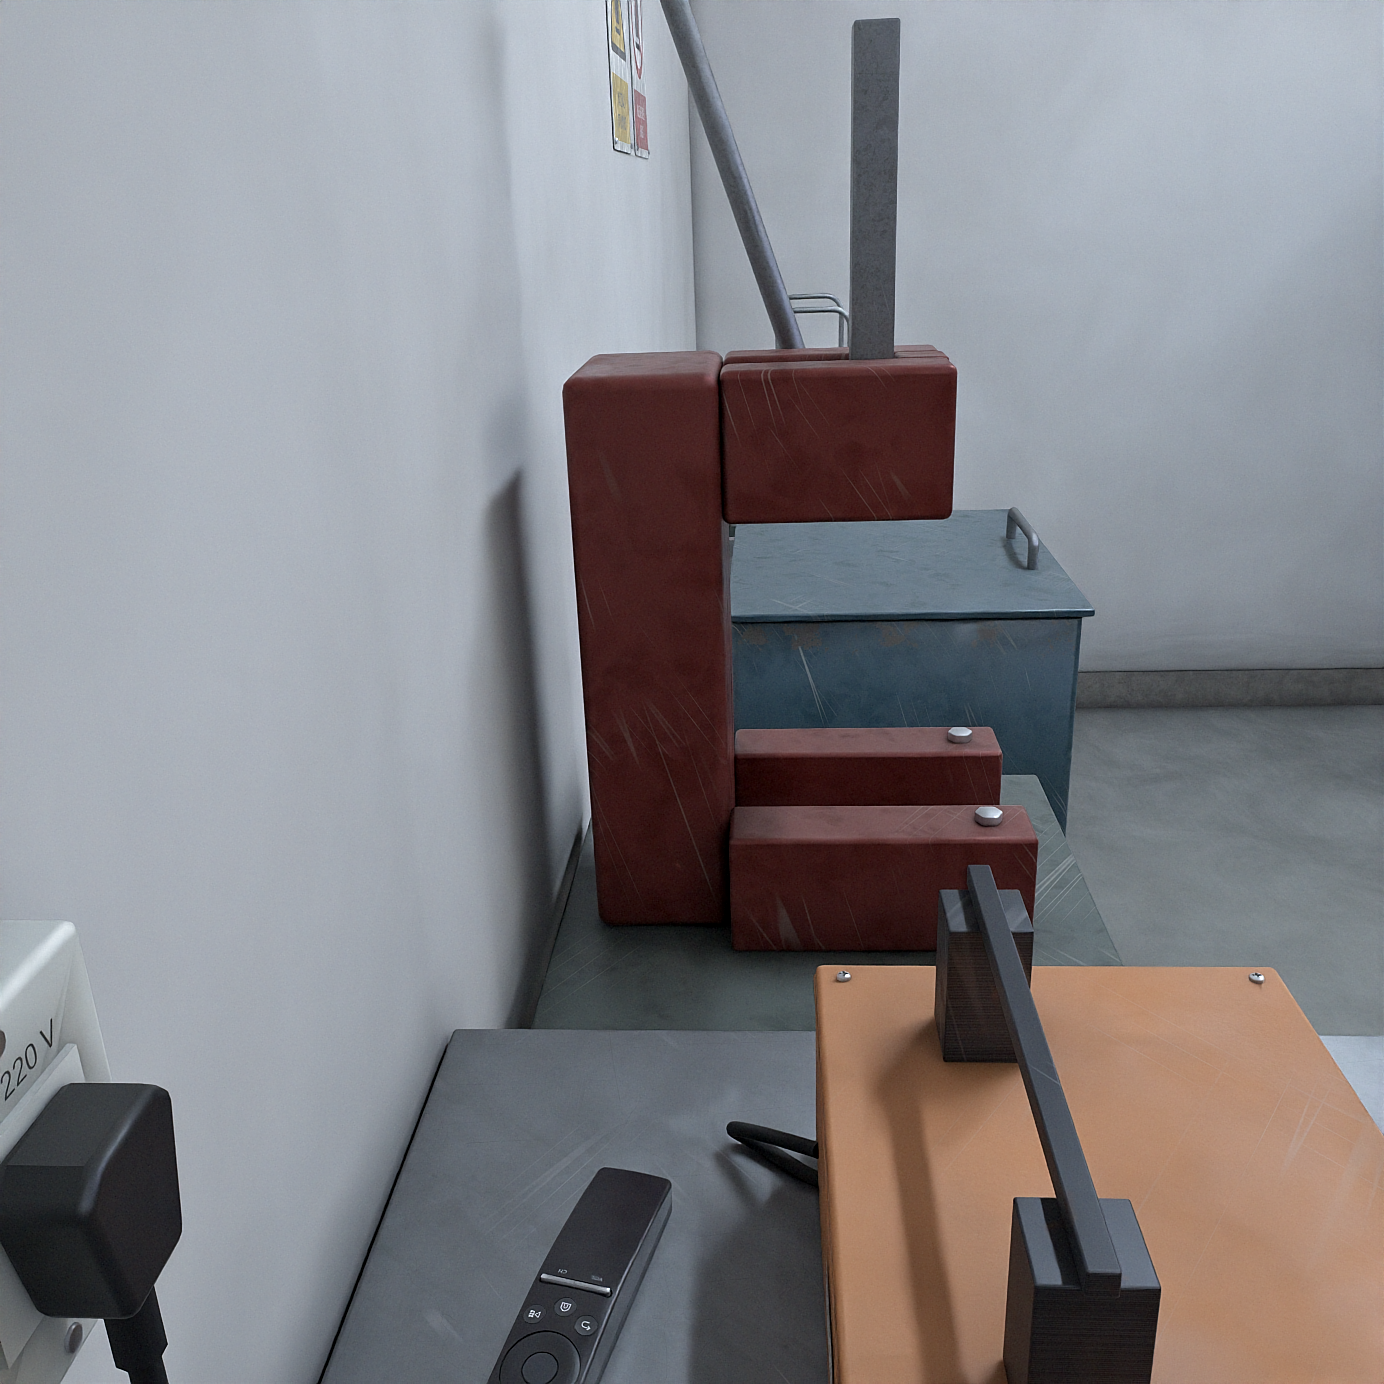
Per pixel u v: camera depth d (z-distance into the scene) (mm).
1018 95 2916
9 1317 248
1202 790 2930
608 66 1490
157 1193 263
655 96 2103
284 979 481
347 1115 549
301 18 511
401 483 641
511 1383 474
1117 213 2990
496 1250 559
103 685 354
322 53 535
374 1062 587
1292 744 3147
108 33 362
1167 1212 432
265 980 463
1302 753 3096
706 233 3064
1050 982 558
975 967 493
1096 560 3280
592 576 856
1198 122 2912
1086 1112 480
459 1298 536
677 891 937
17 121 317
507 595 891
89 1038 281
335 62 551
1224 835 2726
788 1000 861
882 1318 396
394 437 630
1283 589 3275
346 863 552
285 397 490
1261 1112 476
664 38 2300
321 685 524
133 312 374
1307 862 2606
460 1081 668
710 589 855
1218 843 2695
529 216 990
